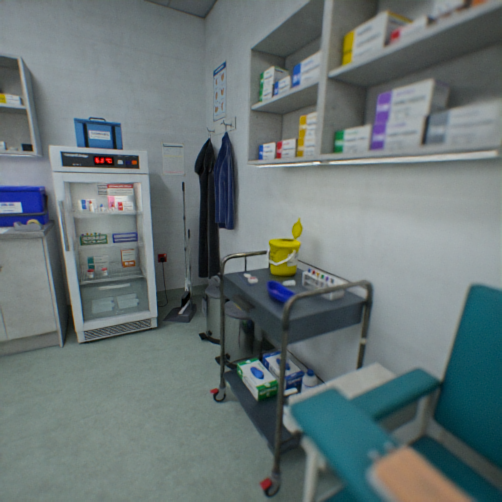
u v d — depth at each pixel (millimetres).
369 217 1229
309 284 1348
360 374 1015
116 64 2369
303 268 1673
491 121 674
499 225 831
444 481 466
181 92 2650
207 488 1206
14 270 1912
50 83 2204
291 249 1414
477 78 820
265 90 1488
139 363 2005
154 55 2481
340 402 663
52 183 2354
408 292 1102
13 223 2053
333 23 1002
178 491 1192
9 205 2017
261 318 1148
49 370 1910
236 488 1208
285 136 1648
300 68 1237
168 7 2443
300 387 1527
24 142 2188
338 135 1088
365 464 515
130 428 1484
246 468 1292
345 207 1344
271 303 1143
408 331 1118
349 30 1039
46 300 2040
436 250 994
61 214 1854
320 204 1493
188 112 2720
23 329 2016
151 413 1581
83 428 1478
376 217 1198
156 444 1398
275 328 1059
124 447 1379
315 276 1276
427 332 1051
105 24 2277
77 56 2242
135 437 1433
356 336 1359
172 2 2377
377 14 1072
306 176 1569
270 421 1306
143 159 2065
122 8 2304
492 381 764
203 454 1353
